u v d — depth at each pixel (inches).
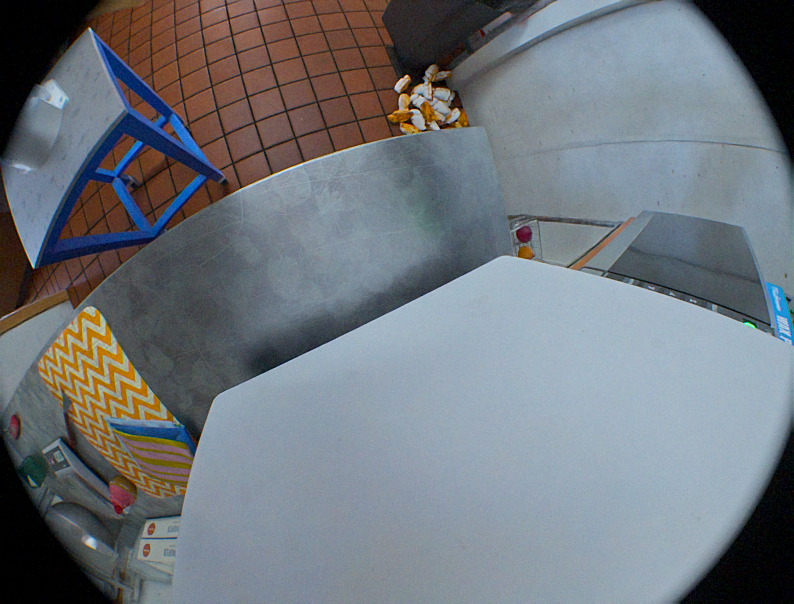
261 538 2.46
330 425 4.95
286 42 26.35
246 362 9.56
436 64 38.11
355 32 29.98
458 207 11.57
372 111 37.54
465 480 3.00
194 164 19.22
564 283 6.85
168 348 7.81
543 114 29.01
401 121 38.78
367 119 37.81
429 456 3.63
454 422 4.13
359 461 3.90
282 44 26.26
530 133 33.70
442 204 11.19
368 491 3.26
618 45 10.68
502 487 2.66
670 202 17.10
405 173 10.08
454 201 11.39
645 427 2.18
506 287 8.00
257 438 4.96
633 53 9.78
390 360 6.56
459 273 12.65
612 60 13.11
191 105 24.10
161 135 10.89
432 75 36.66
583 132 24.71
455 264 12.40
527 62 24.50
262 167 33.74
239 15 19.37
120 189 18.24
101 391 6.03
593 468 2.21
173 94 21.38
